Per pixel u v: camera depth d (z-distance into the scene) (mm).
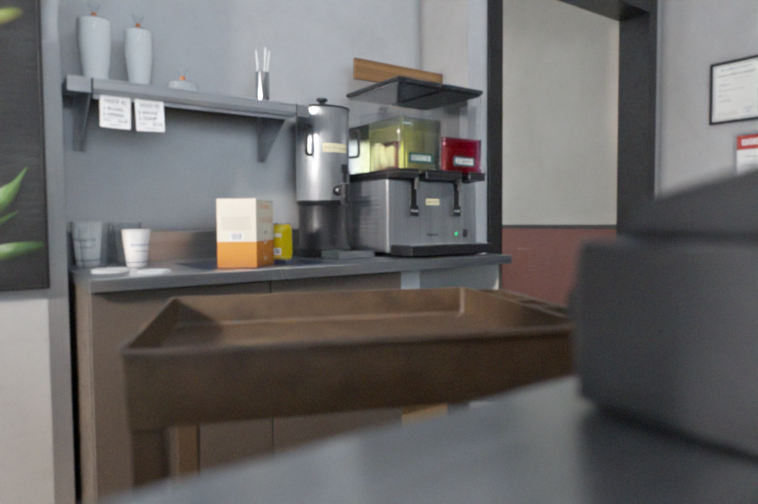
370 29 2353
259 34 2072
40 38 1398
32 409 1439
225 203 1561
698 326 303
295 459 288
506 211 4071
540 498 246
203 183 1972
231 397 685
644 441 308
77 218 1749
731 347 290
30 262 1407
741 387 287
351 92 2176
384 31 2394
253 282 1535
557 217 3714
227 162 2019
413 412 2040
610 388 347
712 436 299
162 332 951
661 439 311
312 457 290
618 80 3158
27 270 1404
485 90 2334
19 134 1384
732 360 290
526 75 3884
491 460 285
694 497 246
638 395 332
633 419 342
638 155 3077
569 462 282
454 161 2097
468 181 2200
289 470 275
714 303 296
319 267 1624
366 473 271
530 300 1077
